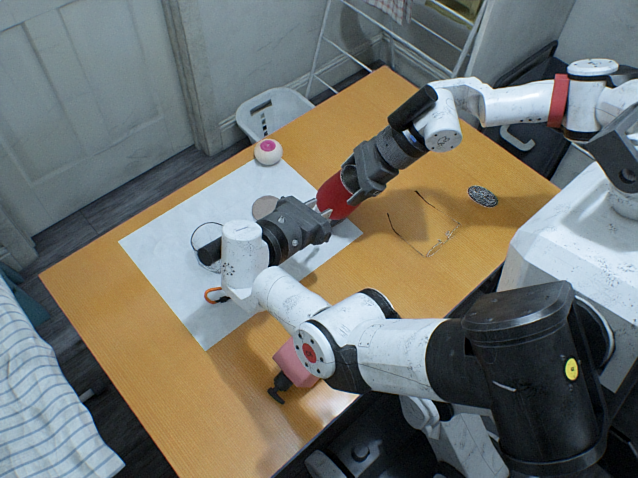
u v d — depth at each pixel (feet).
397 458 4.837
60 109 5.780
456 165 4.497
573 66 2.915
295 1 6.733
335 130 4.674
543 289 1.697
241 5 6.179
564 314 1.529
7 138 5.562
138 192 7.116
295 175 4.373
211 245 2.950
